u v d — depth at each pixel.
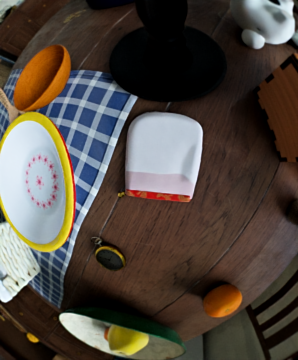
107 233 0.196
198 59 0.143
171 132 0.155
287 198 0.140
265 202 0.149
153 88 0.157
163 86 0.156
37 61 0.145
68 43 0.177
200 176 0.164
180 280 0.184
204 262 0.174
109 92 0.172
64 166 0.142
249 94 0.137
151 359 0.156
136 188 0.167
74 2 0.158
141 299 0.202
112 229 0.194
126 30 0.155
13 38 0.547
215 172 0.160
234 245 0.163
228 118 0.149
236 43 0.125
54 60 0.157
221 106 0.149
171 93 0.152
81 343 0.495
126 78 0.159
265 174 0.146
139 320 0.159
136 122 0.162
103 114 0.177
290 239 0.141
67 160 0.142
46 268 0.243
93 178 0.189
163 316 0.200
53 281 0.246
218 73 0.135
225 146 0.154
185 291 0.185
